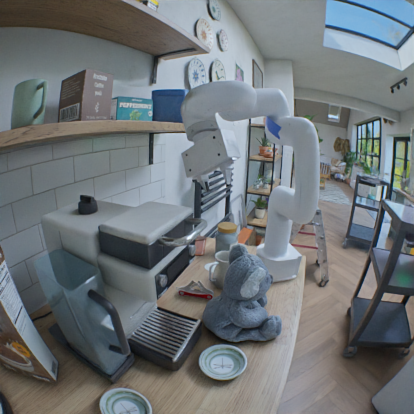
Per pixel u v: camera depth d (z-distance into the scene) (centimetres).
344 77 262.8
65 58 40.1
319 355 117.7
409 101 216.1
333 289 193.3
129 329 39.2
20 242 39.3
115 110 52.5
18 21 16.7
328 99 392.3
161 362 34.9
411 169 285.0
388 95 249.4
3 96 26.6
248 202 268.6
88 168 59.8
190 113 46.0
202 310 55.1
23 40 23.8
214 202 134.1
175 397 29.0
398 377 47.2
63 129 29.9
